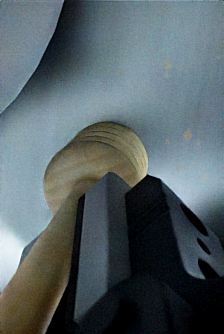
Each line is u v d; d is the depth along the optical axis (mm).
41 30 81
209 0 109
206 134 117
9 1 70
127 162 96
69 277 59
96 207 71
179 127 118
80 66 118
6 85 82
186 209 73
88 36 116
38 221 130
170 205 65
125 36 114
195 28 112
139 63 116
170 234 57
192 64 114
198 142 118
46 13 80
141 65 116
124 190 80
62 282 59
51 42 117
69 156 97
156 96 117
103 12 114
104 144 96
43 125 123
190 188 121
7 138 125
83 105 120
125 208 73
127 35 114
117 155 96
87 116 121
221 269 62
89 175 97
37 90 121
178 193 122
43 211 129
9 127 124
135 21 113
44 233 69
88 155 96
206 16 110
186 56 114
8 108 123
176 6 111
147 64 115
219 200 121
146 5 112
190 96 116
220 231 123
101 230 62
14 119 124
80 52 117
